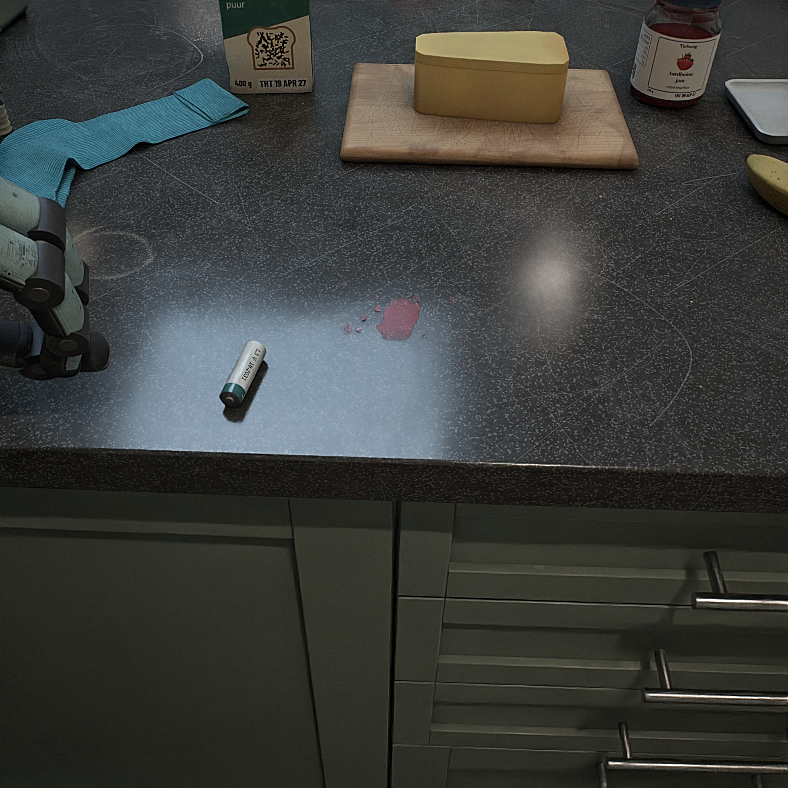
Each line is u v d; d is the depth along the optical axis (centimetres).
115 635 70.7
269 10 75.7
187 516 56.5
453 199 68.2
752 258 62.8
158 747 88.3
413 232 64.8
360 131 73.0
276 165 71.8
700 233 65.1
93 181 69.8
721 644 68.0
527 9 98.0
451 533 56.8
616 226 65.6
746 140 75.9
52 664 75.2
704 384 53.0
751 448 49.2
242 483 50.2
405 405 51.5
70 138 73.6
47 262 38.1
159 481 50.4
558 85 71.8
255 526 57.0
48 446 48.8
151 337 55.8
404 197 68.3
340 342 55.6
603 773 84.0
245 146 74.1
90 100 80.4
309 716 81.0
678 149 74.5
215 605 66.4
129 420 50.4
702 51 75.7
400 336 56.0
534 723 80.3
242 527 57.2
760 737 80.2
